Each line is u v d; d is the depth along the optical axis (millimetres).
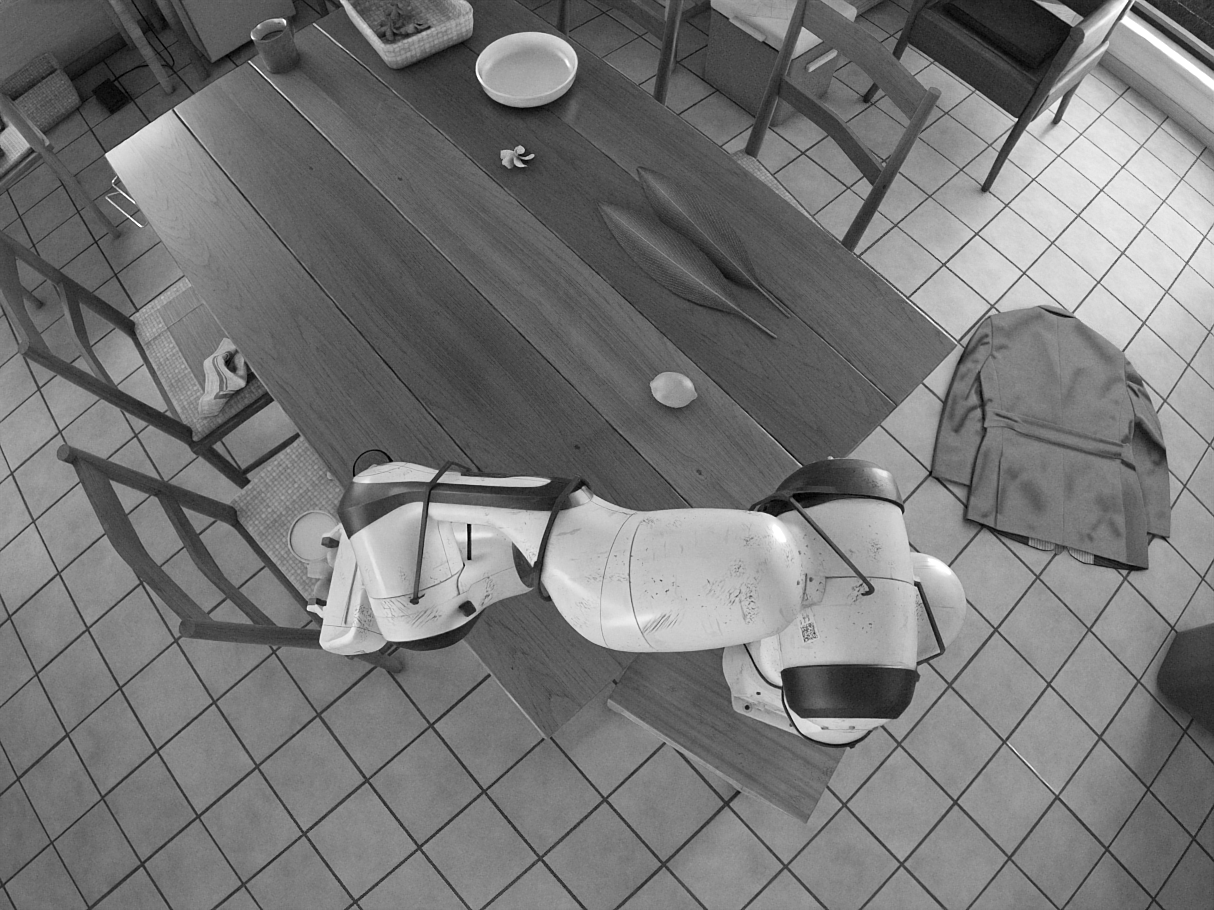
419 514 603
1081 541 1796
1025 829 1549
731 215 1254
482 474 609
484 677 1687
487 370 1138
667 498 1063
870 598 499
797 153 2283
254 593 1751
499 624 995
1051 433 1900
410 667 1692
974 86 2046
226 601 1742
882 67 1264
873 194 1422
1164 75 2361
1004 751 1618
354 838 1547
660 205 1252
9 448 1891
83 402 1945
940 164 2283
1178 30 2280
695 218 1223
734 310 1171
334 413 1110
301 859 1525
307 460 1399
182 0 2159
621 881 1523
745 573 469
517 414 1110
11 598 1729
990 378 1964
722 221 1200
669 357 1148
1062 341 2018
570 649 983
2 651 1675
